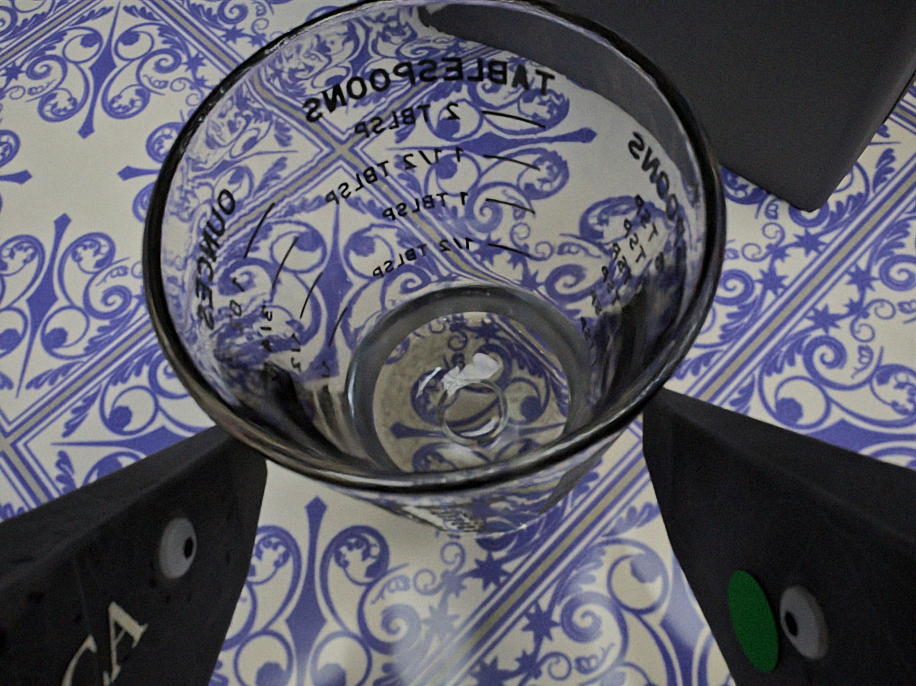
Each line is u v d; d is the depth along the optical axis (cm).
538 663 13.4
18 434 16.0
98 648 6.8
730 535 8.2
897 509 6.1
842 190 16.6
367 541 14.5
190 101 19.2
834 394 14.8
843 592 6.3
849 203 16.4
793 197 16.3
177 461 8.6
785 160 15.6
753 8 13.4
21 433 16.0
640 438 14.8
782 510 7.1
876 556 5.8
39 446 15.8
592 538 14.1
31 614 6.0
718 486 8.3
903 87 15.0
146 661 7.5
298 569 14.4
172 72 19.6
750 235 16.3
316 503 14.8
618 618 13.5
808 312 15.5
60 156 18.8
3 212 18.3
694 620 13.4
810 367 15.1
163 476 8.1
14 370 16.6
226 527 9.3
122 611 7.1
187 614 8.3
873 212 16.3
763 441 7.9
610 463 14.6
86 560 6.6
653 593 13.7
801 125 14.6
